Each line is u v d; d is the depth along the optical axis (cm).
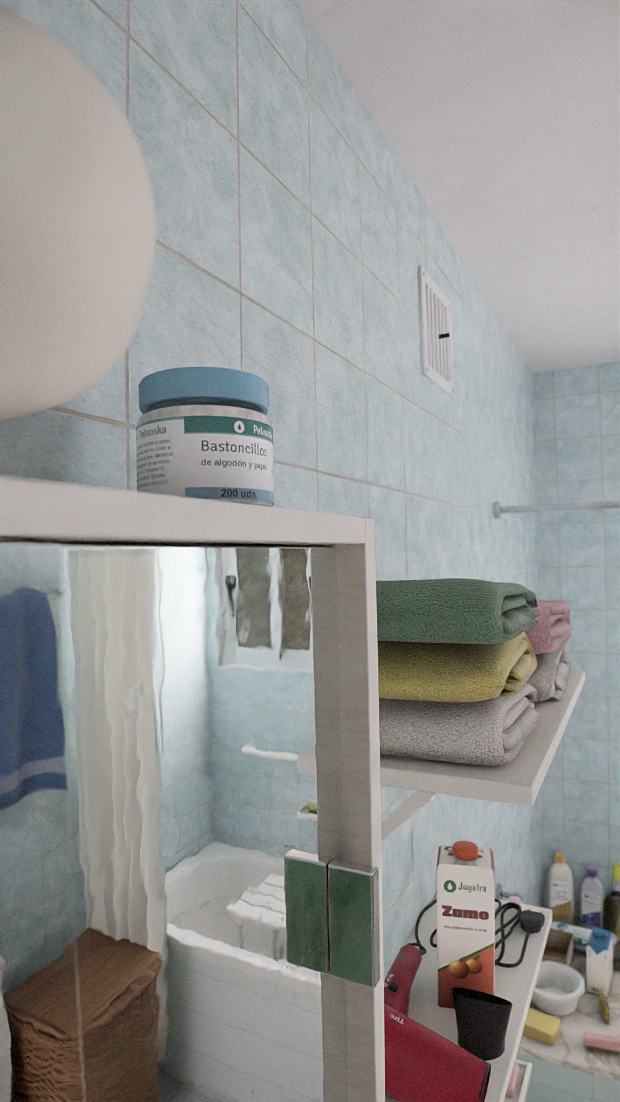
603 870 215.9
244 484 37.5
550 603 92.3
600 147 98.4
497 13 72.5
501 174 106.2
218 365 55.4
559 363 216.5
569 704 79.9
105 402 43.5
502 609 58.8
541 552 226.4
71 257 19.5
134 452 45.9
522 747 62.6
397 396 96.7
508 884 166.2
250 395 38.4
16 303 19.0
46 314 19.9
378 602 61.7
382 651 64.3
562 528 223.1
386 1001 72.6
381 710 62.2
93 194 19.7
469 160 102.2
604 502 145.8
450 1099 60.4
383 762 59.4
